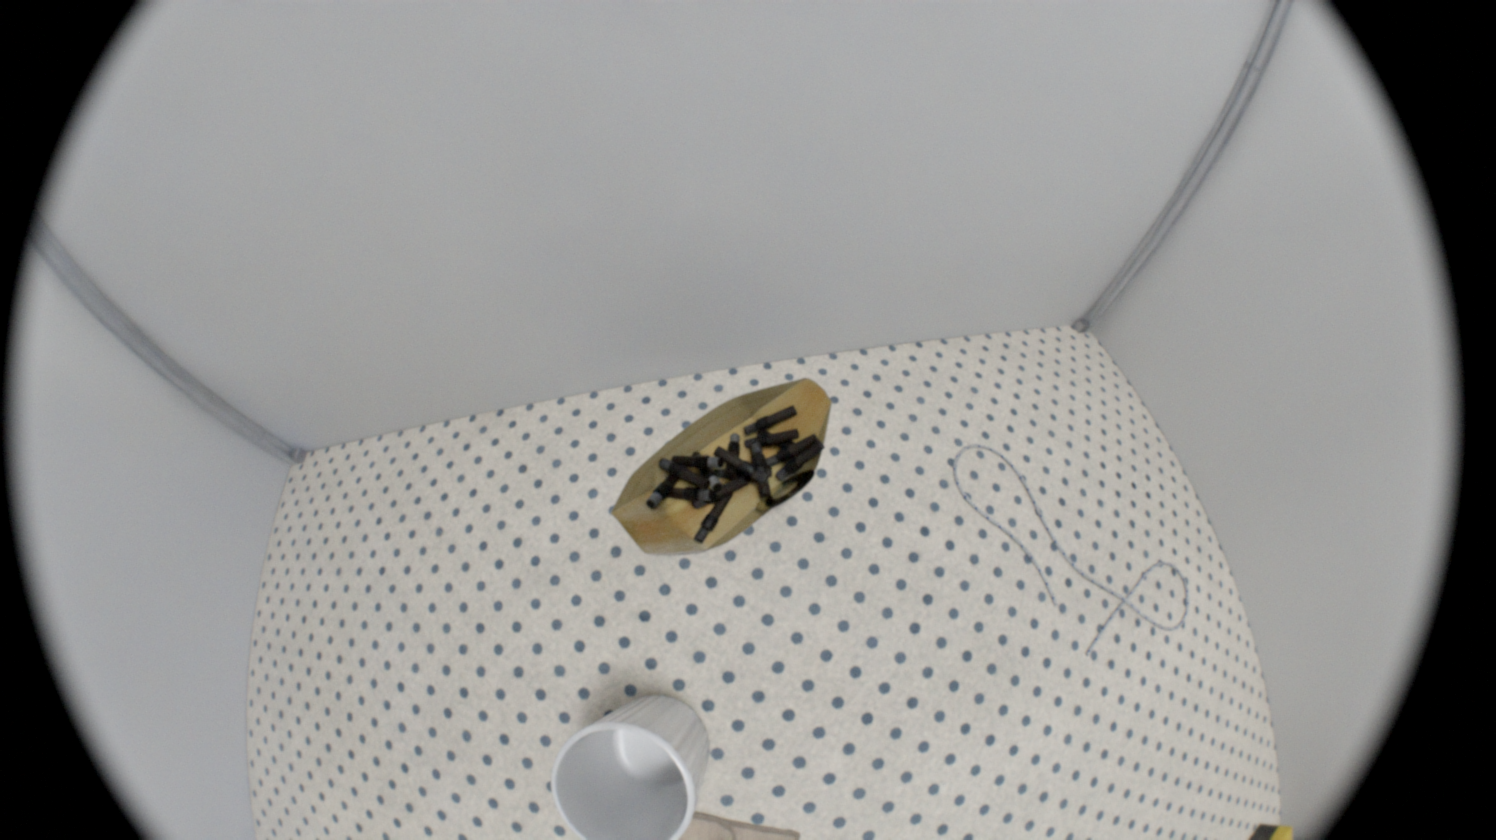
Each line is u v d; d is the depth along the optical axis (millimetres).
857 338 419
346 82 109
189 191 88
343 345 262
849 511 331
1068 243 325
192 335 166
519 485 350
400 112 140
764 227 279
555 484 351
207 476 216
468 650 260
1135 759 165
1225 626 206
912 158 239
